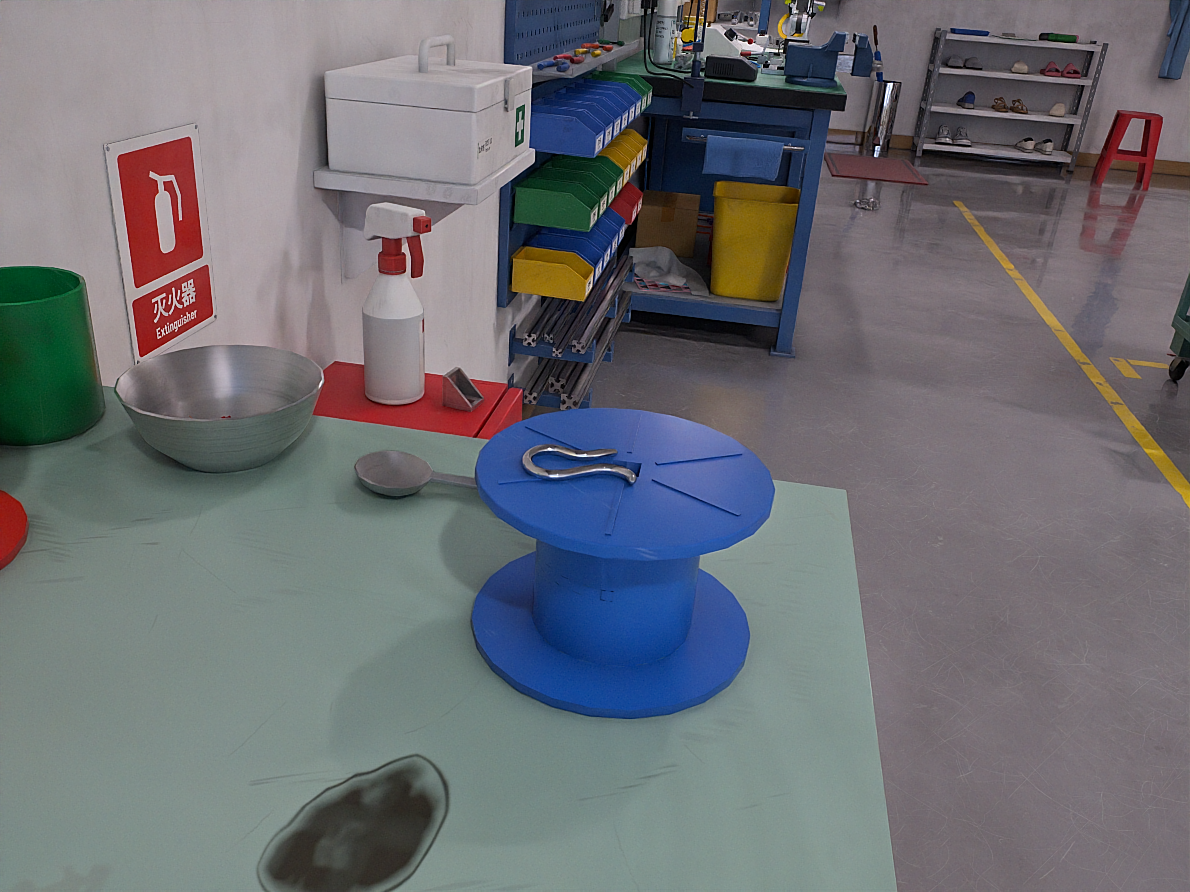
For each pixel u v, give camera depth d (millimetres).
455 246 1770
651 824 386
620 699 441
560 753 417
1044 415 2906
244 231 1020
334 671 454
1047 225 5354
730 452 484
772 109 2908
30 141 704
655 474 457
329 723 423
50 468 604
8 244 696
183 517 564
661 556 402
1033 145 7071
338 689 443
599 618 451
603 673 456
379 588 515
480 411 1157
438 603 506
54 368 612
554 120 1960
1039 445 2708
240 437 580
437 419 1129
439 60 1324
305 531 559
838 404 2871
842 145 7478
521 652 466
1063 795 1522
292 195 1115
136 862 353
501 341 2225
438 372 1773
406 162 1143
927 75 7256
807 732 439
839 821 394
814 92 2828
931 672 1773
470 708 438
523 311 2412
